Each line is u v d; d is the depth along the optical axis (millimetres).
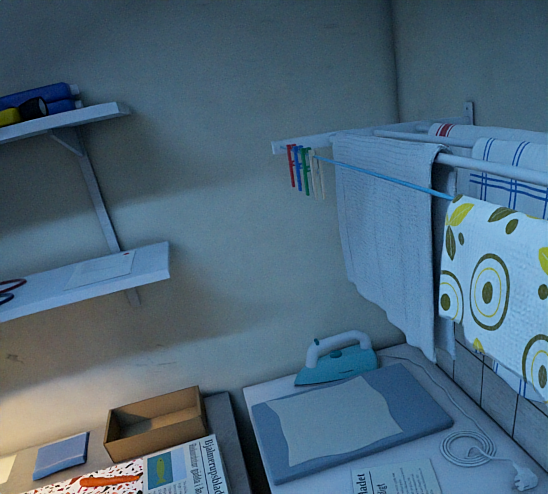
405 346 1596
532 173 367
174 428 1239
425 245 565
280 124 1131
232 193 1180
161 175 1096
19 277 1091
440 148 494
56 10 835
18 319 1141
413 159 532
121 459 1229
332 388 1376
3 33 818
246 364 1458
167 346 1334
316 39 1051
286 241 1299
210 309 1323
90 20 870
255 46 1016
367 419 1233
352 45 1085
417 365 1485
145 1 889
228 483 1079
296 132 1154
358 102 1166
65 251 1103
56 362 1237
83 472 1209
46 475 1201
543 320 246
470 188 601
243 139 1120
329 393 1356
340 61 1097
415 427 1186
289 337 1463
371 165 663
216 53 997
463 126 738
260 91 1074
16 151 950
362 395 1330
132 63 947
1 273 1069
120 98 976
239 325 1381
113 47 916
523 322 263
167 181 1108
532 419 1038
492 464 1083
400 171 571
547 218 476
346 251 908
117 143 1023
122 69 946
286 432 1224
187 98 1027
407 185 384
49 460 1254
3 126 750
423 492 1028
